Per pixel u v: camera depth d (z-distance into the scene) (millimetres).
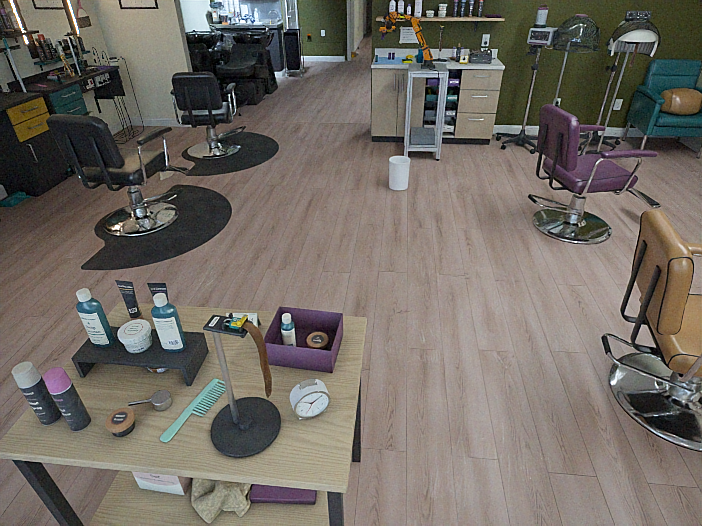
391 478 1854
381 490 1812
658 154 4929
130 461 1087
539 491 1802
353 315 2718
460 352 2450
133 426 1159
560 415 2103
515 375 2310
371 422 2081
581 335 2552
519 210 3848
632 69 5043
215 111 4865
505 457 1927
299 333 1453
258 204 3997
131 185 3303
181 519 1435
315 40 9823
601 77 5122
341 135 5592
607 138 5139
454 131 5177
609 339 2523
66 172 4541
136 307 1481
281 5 8272
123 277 3076
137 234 3514
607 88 4830
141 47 5480
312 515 1441
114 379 1304
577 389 2230
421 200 4031
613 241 3406
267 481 1049
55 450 1114
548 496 1784
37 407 1133
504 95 5340
